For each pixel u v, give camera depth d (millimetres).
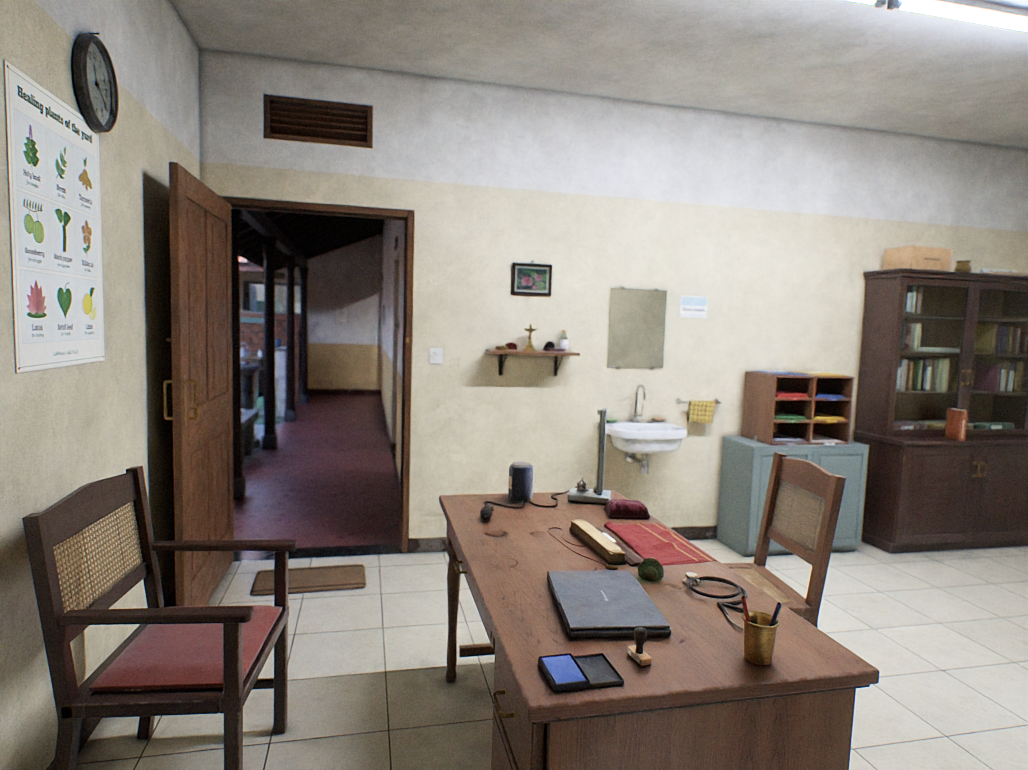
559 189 4101
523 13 3036
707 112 4277
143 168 2703
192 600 2992
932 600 3650
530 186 4057
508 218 4046
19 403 1753
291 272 9023
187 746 2201
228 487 3714
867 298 4645
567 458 4292
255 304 13125
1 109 1651
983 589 3838
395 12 3069
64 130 1988
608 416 4329
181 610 1692
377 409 10788
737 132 4340
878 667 2887
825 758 1389
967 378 4575
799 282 4558
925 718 2510
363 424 9175
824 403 4564
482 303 4061
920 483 4379
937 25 3016
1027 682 2802
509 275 4083
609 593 1642
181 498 2820
